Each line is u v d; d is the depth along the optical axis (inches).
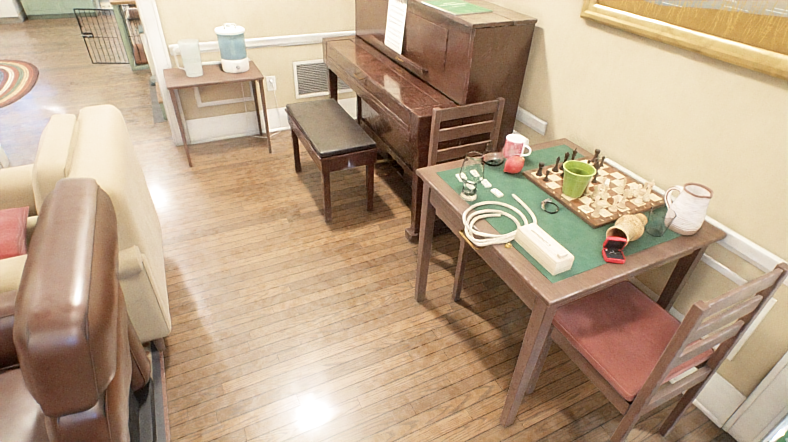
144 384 67.24
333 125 108.74
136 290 66.76
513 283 58.18
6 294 54.05
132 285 66.02
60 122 69.01
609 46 73.88
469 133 87.14
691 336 45.91
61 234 38.26
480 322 85.74
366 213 113.00
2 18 238.13
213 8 122.41
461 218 63.99
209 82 117.09
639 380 55.35
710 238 61.52
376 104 102.70
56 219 39.74
